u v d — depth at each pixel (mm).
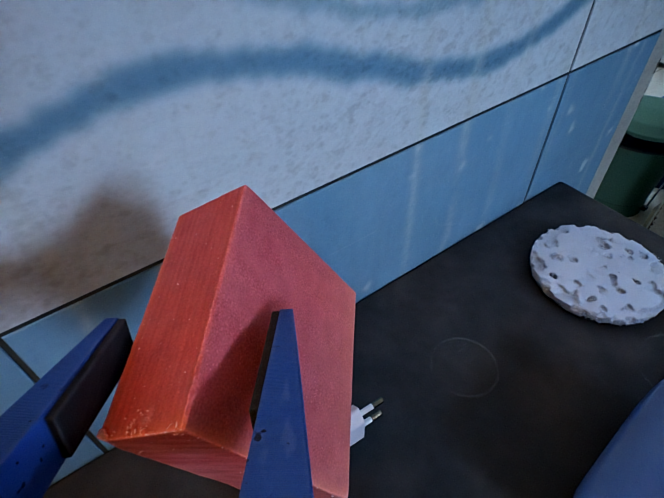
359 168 309
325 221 318
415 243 409
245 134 239
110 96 190
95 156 201
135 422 93
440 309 397
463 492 296
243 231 118
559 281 395
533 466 305
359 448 318
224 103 222
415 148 330
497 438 319
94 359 100
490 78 333
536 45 342
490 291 409
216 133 229
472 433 322
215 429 91
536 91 380
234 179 252
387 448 317
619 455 258
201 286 108
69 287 231
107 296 248
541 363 357
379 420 331
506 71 339
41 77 172
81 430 93
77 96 183
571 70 395
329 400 128
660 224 1402
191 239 124
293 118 251
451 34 284
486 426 325
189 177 235
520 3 305
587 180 567
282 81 234
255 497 65
